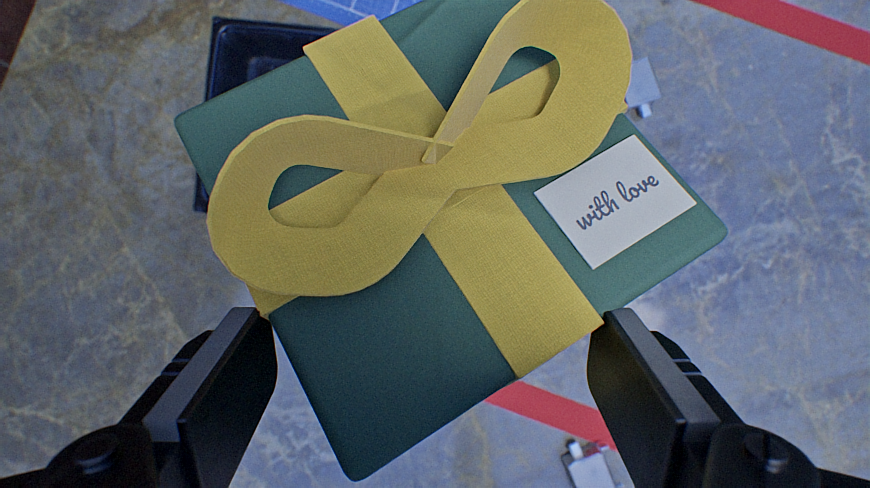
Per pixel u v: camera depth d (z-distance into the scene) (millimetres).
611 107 108
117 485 59
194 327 586
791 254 592
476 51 126
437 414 94
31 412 583
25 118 590
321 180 113
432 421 93
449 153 111
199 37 593
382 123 118
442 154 107
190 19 594
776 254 591
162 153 590
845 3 598
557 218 107
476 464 584
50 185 589
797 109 595
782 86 596
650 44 596
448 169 109
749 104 595
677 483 74
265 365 104
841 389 588
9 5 920
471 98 105
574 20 104
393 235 103
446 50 127
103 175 589
